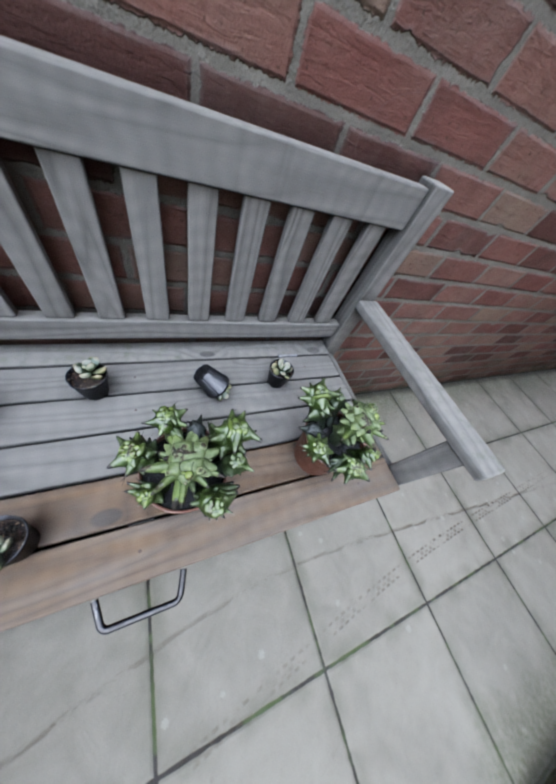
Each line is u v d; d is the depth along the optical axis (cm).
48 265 36.9
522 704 77.0
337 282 56.1
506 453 141.4
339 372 74.6
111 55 25.9
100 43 25.1
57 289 40.1
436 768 64.1
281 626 71.2
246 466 33.5
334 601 78.2
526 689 79.5
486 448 43.0
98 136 27.1
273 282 51.0
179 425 35.0
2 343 50.2
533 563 106.1
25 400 43.7
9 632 57.0
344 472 38.1
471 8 30.1
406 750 64.4
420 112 37.4
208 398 54.3
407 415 135.9
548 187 55.5
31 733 50.7
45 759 49.5
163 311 49.4
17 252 34.4
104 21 24.2
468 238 61.7
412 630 79.7
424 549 96.0
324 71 31.1
